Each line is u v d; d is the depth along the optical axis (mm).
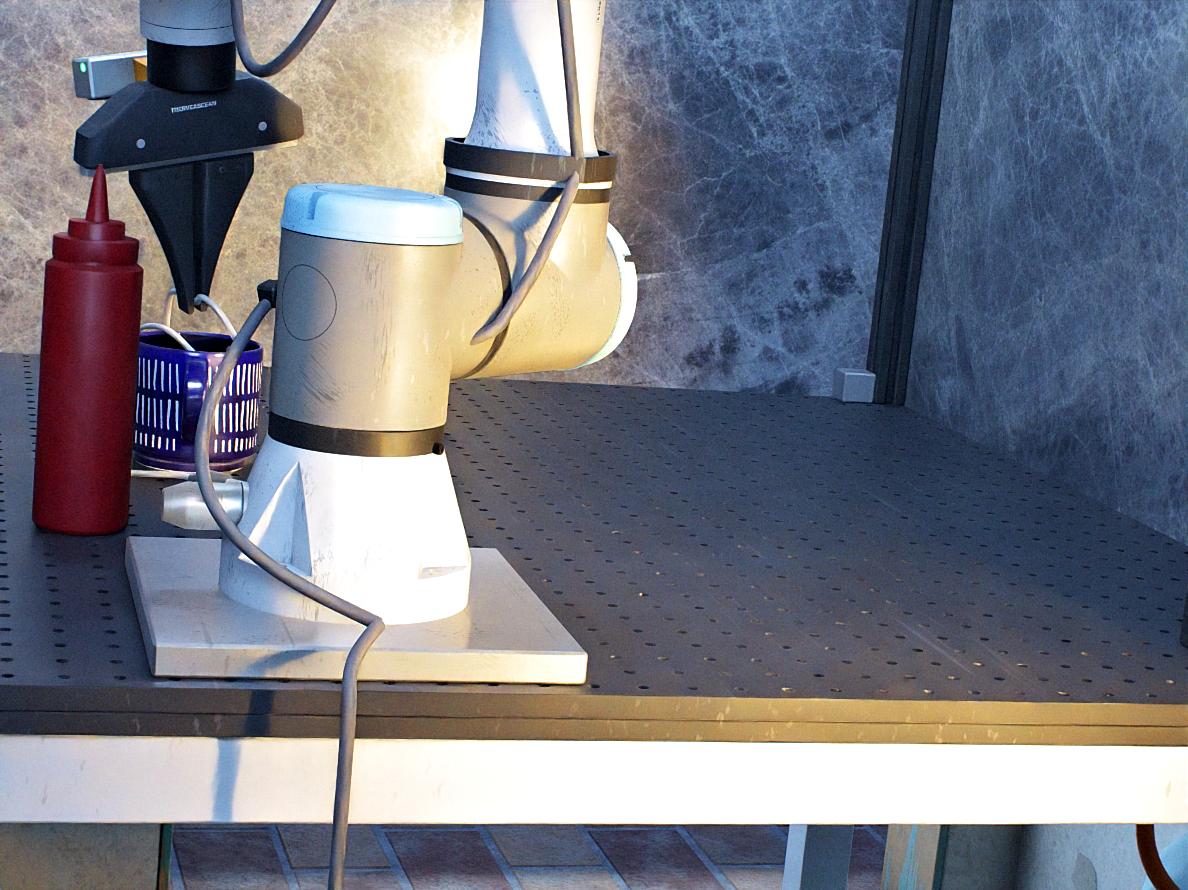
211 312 1948
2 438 1574
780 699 1146
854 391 2080
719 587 1356
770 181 2050
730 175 2039
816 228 2070
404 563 1144
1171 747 1221
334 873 1064
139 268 1323
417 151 1965
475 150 1216
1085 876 2709
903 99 2055
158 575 1194
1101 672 1251
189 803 1091
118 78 1480
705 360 2068
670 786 1152
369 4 1930
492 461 1660
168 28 1414
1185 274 1623
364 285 1126
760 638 1252
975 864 2860
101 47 1882
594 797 1143
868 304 2097
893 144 2069
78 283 1300
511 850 3050
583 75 1225
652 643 1222
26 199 1891
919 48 2029
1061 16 1826
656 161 2020
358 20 1930
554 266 1222
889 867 2976
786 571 1412
